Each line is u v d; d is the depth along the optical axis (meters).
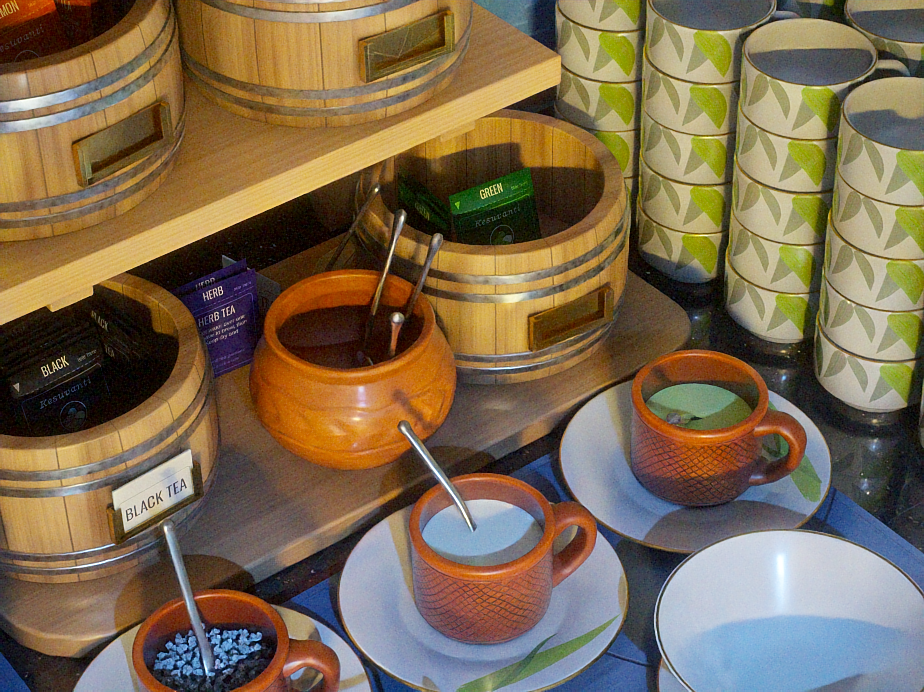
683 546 1.272
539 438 1.383
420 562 1.202
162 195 1.198
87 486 1.205
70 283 1.153
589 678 1.212
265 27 1.207
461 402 1.384
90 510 1.216
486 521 1.236
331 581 1.277
